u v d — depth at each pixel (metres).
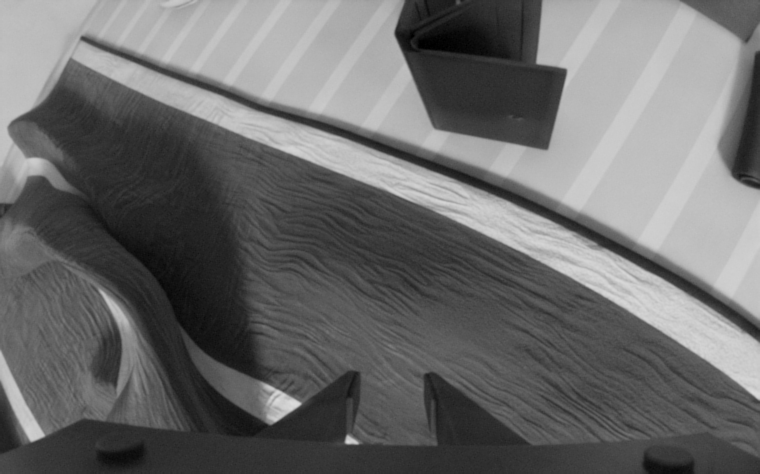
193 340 0.294
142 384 0.212
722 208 0.205
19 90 0.523
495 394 0.221
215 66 0.351
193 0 0.383
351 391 0.131
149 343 0.214
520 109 0.205
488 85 0.193
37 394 0.356
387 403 0.243
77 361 0.341
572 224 0.228
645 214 0.220
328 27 0.317
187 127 0.341
